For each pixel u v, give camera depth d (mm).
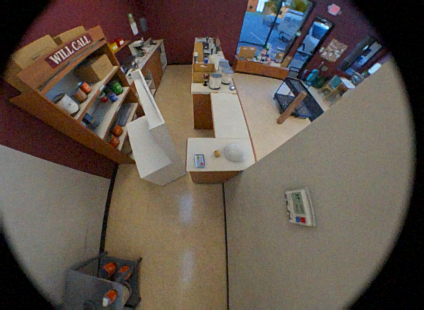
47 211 651
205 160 982
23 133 501
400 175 96
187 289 1102
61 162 843
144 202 1611
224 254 1333
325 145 266
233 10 2000
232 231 1158
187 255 1316
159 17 2113
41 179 638
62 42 520
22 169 496
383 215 114
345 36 1882
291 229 374
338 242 191
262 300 433
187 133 2189
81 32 627
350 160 194
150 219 1508
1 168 362
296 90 1923
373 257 110
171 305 987
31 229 492
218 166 962
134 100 1766
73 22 677
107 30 1156
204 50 2138
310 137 321
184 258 1296
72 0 567
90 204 1176
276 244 446
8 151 406
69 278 631
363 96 153
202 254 1330
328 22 1770
